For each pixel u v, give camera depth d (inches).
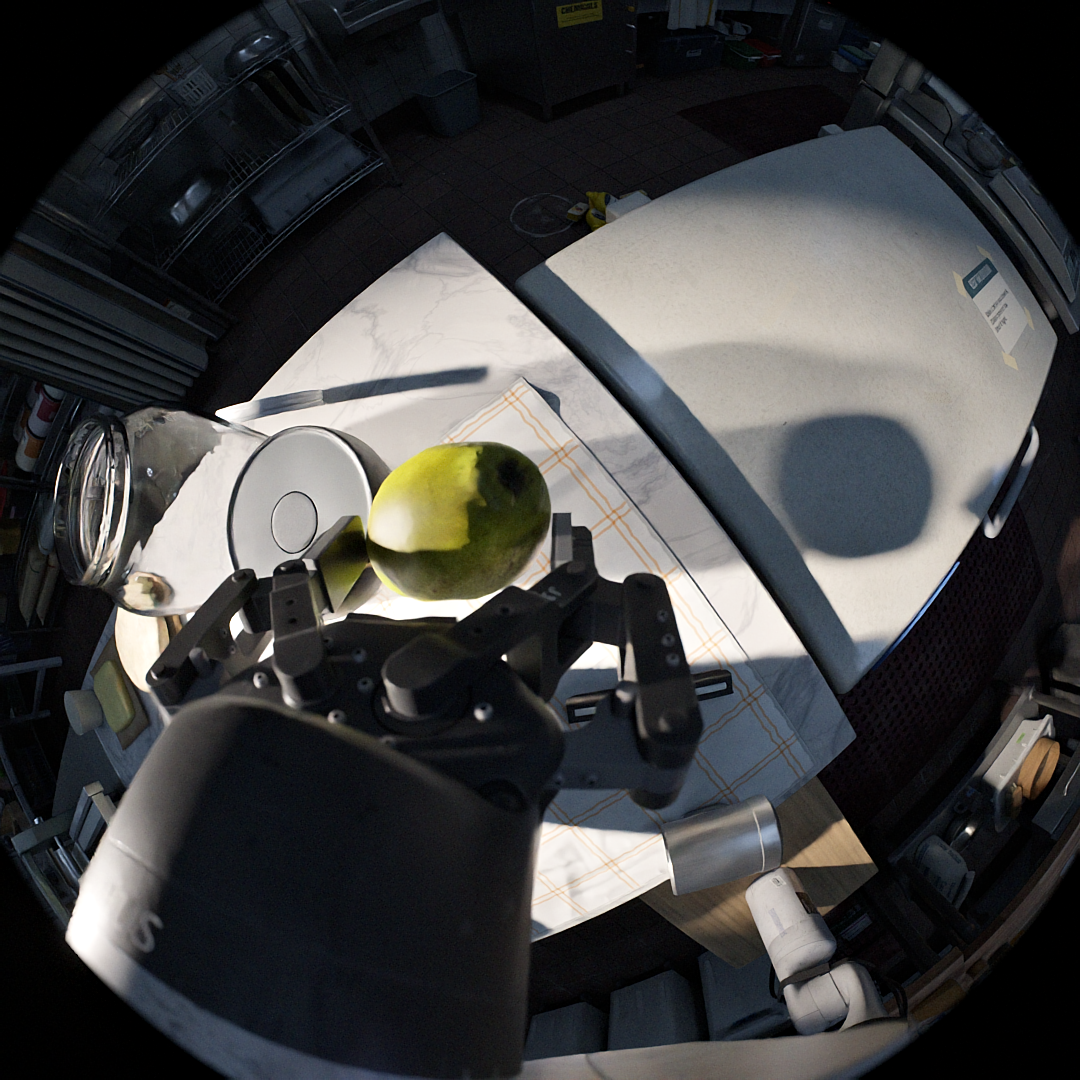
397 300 16.08
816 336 15.72
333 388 16.27
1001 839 40.24
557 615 4.39
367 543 6.35
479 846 1.98
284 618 3.93
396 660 3.34
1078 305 10.53
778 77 47.11
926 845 33.12
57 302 19.16
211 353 55.17
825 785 46.43
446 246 15.93
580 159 51.20
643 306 16.49
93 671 18.05
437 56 40.62
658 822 14.76
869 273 15.32
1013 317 13.83
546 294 16.88
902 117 13.06
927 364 15.01
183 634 3.89
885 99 11.91
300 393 13.34
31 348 19.41
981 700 43.74
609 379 16.81
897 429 15.29
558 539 5.72
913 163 14.41
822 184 15.48
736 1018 27.54
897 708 45.46
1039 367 13.60
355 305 16.28
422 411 15.86
